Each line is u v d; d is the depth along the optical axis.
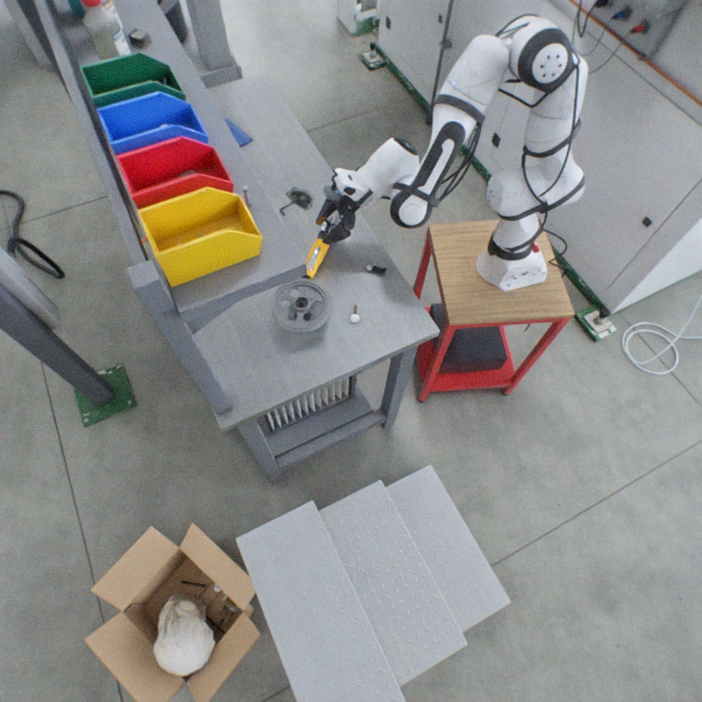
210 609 1.656
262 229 0.814
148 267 0.688
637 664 1.613
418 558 1.385
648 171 1.751
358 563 1.376
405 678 1.250
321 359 1.206
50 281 2.283
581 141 1.965
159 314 0.741
